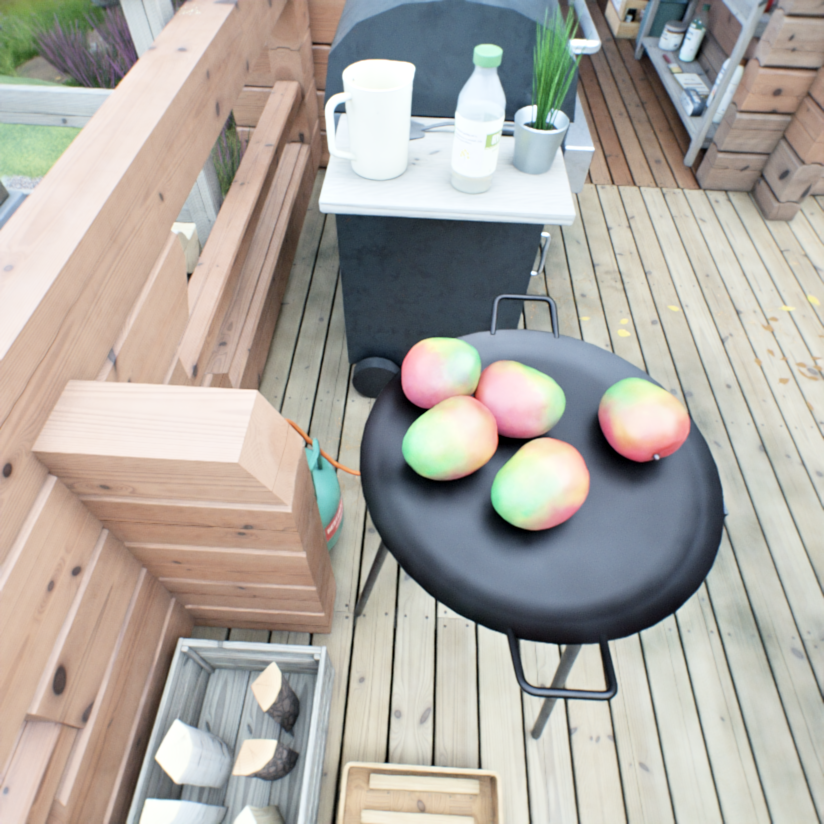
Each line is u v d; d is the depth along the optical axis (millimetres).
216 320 1292
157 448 673
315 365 1791
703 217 2344
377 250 1325
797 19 1950
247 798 1095
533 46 959
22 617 668
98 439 678
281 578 991
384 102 824
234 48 1277
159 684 1066
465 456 657
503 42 956
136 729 981
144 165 898
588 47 1071
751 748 1185
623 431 695
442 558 647
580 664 1269
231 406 713
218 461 664
